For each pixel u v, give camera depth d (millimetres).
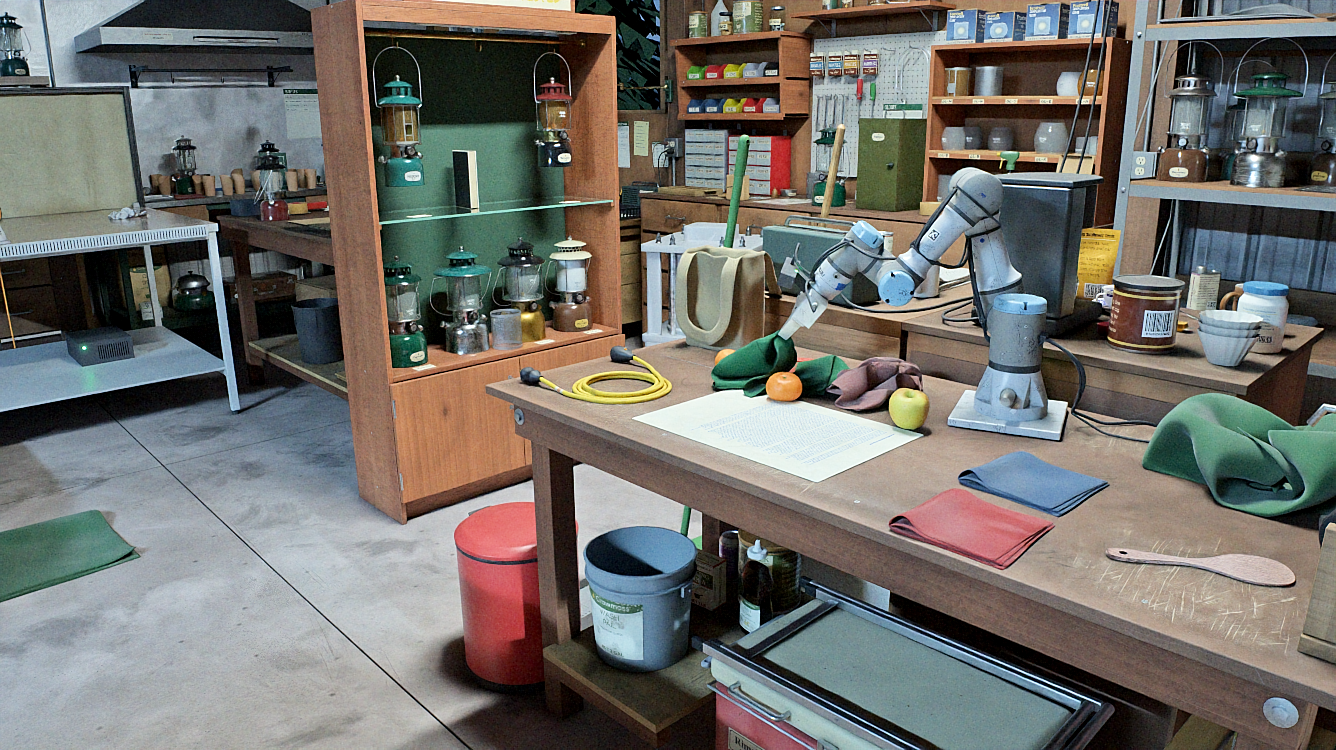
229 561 2829
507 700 2152
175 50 5684
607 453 1682
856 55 4251
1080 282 2150
